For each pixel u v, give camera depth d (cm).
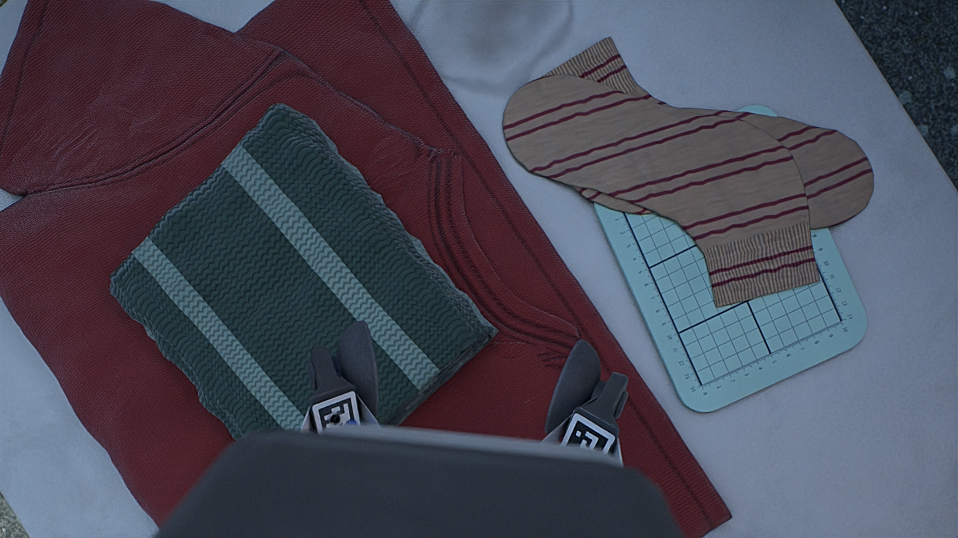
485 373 38.1
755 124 36.2
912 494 37.1
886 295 36.6
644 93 37.1
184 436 38.2
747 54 36.6
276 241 34.8
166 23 39.2
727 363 37.3
